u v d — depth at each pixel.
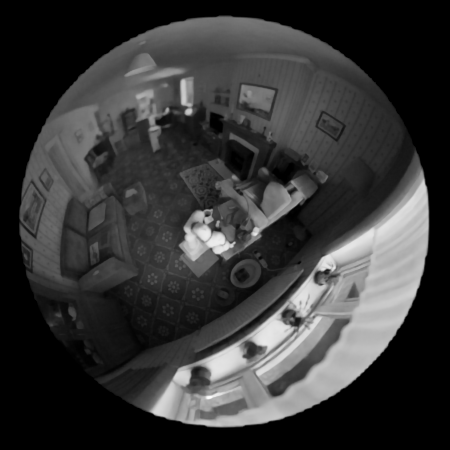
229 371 0.367
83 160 1.378
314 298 0.631
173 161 2.590
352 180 0.727
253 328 0.607
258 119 1.407
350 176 0.739
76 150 1.018
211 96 2.109
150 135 2.336
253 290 1.423
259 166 1.811
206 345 0.549
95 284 0.756
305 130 1.163
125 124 3.130
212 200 2.067
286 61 0.420
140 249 1.535
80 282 0.626
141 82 1.780
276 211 0.989
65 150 0.692
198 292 1.360
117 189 2.064
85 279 0.671
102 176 2.286
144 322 1.036
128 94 2.161
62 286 0.353
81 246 0.834
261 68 0.715
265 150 1.542
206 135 2.680
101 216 1.133
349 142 0.733
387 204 0.227
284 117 1.082
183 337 1.005
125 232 1.523
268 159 1.688
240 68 0.889
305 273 0.874
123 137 3.574
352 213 0.661
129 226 1.687
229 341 0.580
